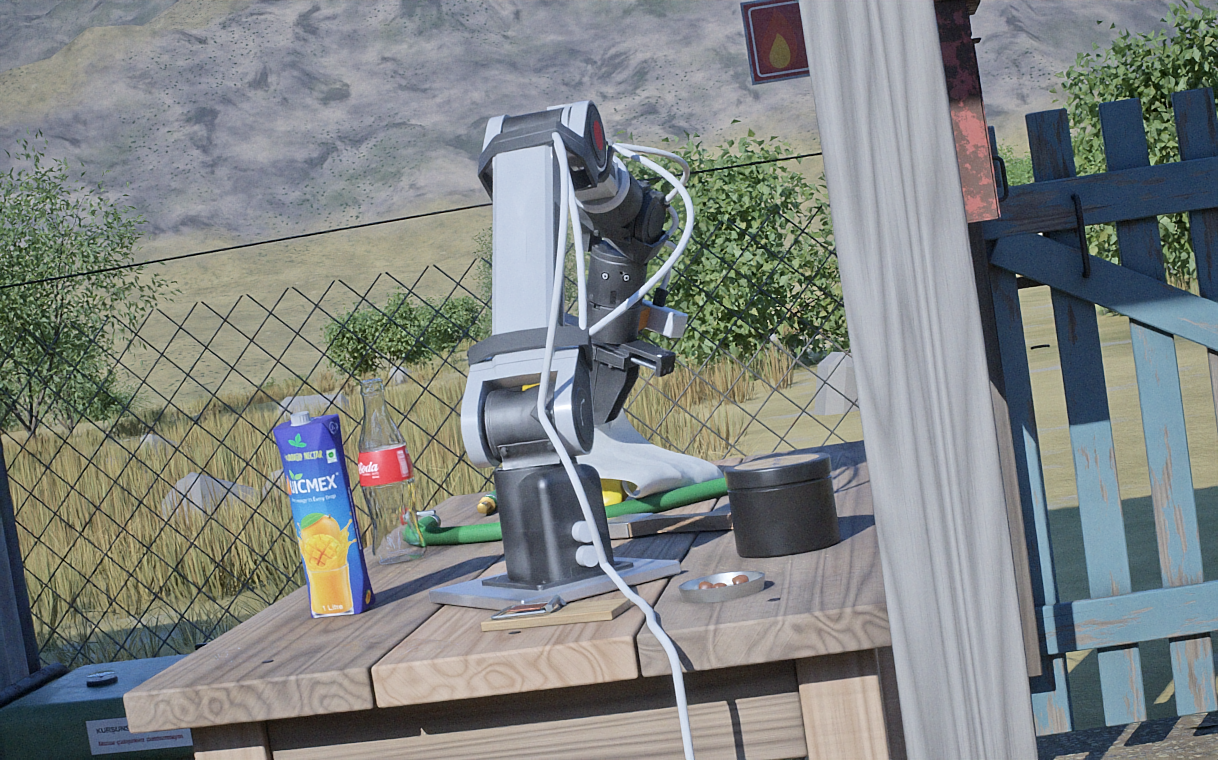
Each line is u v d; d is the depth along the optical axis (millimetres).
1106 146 3493
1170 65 19320
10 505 3608
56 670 3123
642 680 1365
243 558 8180
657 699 1365
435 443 11133
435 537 1956
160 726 1361
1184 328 3472
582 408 1543
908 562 1187
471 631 1424
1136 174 3466
